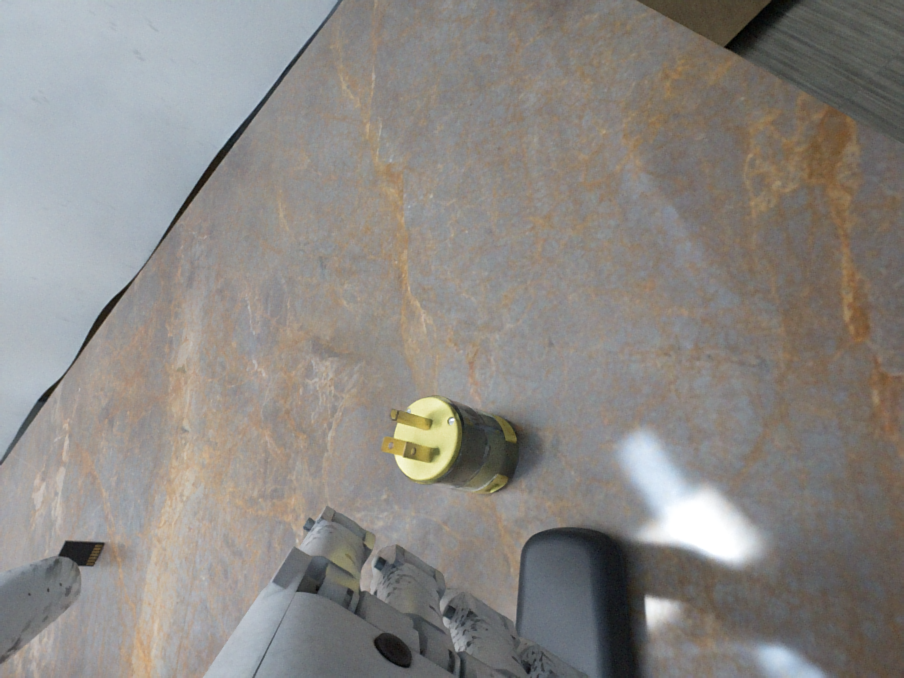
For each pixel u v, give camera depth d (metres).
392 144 0.406
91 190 0.546
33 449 0.660
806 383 0.209
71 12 0.453
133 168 0.555
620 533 0.234
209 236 0.539
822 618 0.186
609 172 0.289
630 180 0.280
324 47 0.512
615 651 0.206
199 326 0.500
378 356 0.351
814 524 0.195
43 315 0.622
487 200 0.334
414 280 0.352
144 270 0.610
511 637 0.131
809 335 0.213
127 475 0.502
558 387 0.271
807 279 0.219
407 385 0.330
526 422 0.276
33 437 0.672
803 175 0.231
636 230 0.270
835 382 0.204
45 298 0.613
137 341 0.569
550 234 0.300
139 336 0.569
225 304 0.483
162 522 0.445
